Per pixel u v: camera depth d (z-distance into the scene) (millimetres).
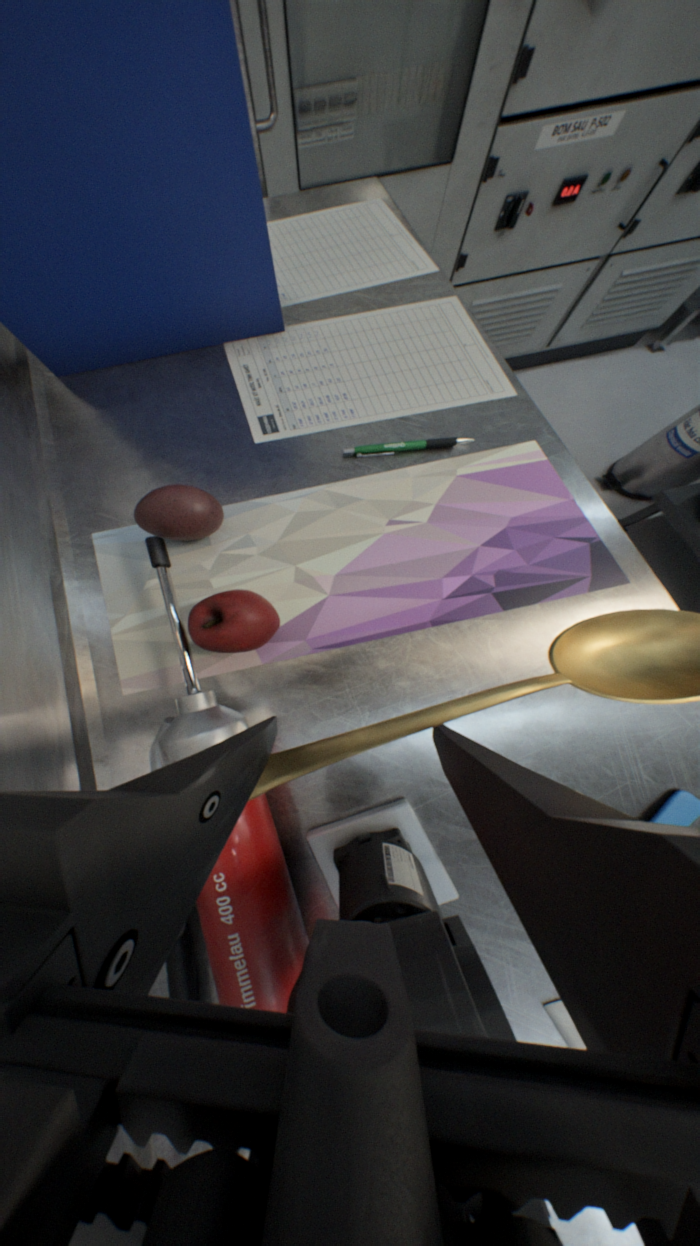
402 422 304
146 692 248
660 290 1159
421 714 100
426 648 249
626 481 1205
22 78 176
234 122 205
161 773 68
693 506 975
